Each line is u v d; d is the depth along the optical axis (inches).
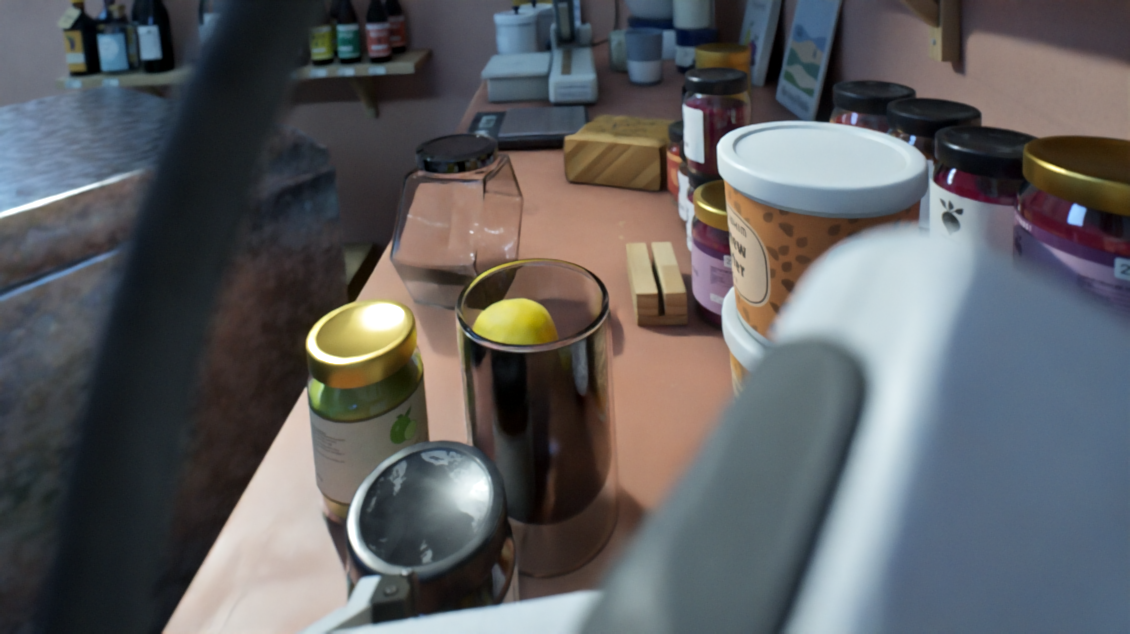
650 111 42.00
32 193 31.24
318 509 13.67
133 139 39.55
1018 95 22.08
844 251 2.10
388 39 66.59
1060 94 20.15
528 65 47.50
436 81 74.50
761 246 12.12
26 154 37.72
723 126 21.13
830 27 36.56
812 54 38.39
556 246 24.57
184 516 35.13
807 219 11.39
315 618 11.45
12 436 28.78
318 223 42.05
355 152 76.05
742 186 12.19
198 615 11.62
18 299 28.90
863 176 11.61
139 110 46.99
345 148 76.07
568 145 30.63
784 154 12.93
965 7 24.81
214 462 36.48
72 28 68.07
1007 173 13.24
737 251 12.91
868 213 11.03
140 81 67.47
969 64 24.75
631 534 12.69
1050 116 20.63
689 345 18.31
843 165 12.18
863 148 13.01
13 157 37.28
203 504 35.99
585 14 72.61
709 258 18.66
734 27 61.08
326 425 12.90
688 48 51.13
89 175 33.38
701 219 18.98
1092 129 18.96
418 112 75.05
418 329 19.82
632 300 20.70
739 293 13.11
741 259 12.79
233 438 37.40
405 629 4.75
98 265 31.52
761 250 12.14
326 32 66.54
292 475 14.59
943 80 26.57
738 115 21.19
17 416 28.92
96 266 31.45
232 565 12.53
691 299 20.56
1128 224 11.04
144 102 49.50
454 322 20.07
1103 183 10.36
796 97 39.64
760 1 48.48
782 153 12.99
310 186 41.51
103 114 46.41
